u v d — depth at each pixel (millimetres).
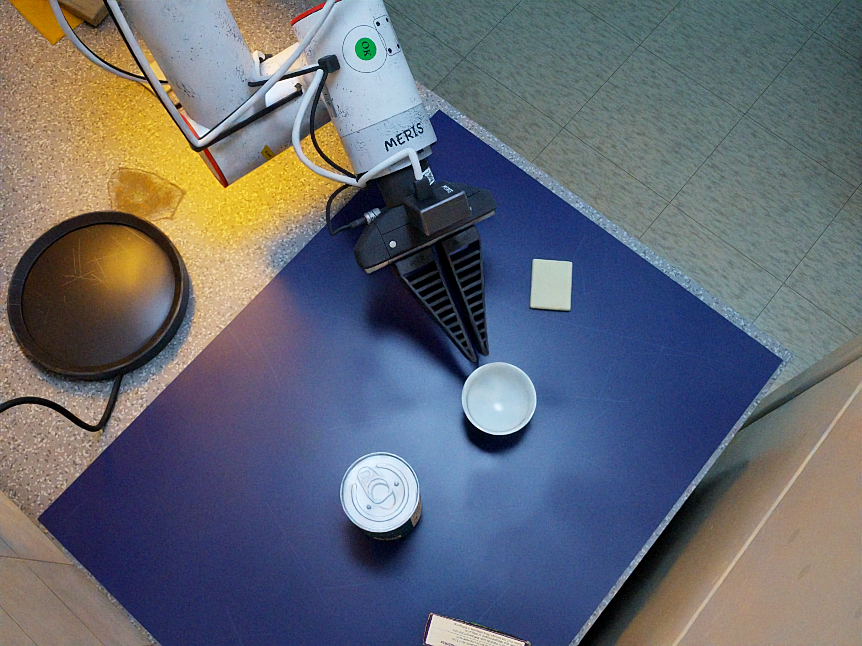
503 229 899
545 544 792
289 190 919
